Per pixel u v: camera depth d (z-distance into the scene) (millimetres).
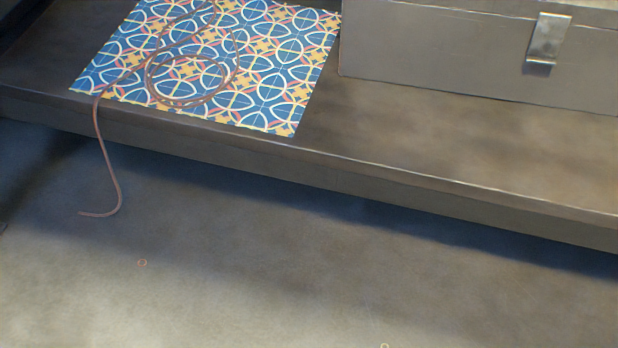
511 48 722
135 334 788
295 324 801
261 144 733
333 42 846
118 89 776
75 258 858
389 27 734
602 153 724
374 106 767
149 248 871
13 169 958
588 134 744
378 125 746
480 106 771
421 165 707
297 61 817
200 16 876
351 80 797
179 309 811
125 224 896
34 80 785
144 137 783
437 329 801
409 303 824
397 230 899
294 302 821
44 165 964
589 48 703
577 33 692
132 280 838
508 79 754
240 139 736
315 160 728
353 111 761
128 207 916
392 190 733
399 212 920
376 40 750
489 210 714
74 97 767
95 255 862
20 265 849
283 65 811
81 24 860
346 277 847
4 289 825
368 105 768
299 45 839
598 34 688
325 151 718
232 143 745
